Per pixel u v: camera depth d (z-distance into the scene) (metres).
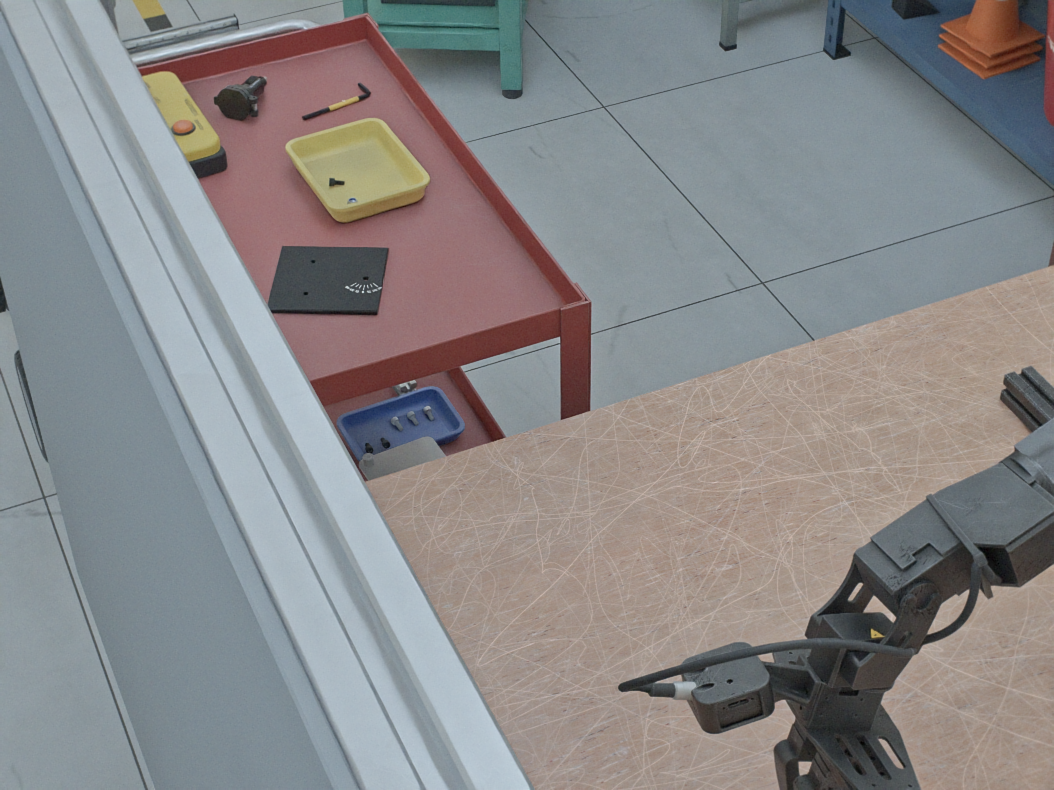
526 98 3.427
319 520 0.534
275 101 1.896
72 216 0.653
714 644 1.378
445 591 1.424
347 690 0.473
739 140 3.308
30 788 2.233
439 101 3.424
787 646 1.035
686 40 3.582
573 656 1.371
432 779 0.462
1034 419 1.547
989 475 1.081
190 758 0.875
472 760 0.456
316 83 1.922
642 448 1.546
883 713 1.133
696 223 3.114
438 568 1.443
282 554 0.511
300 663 0.481
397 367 1.539
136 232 0.630
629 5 3.692
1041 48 3.203
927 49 3.254
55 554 2.538
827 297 2.953
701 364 2.830
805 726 1.098
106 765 2.259
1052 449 1.082
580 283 2.991
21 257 0.982
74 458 1.050
